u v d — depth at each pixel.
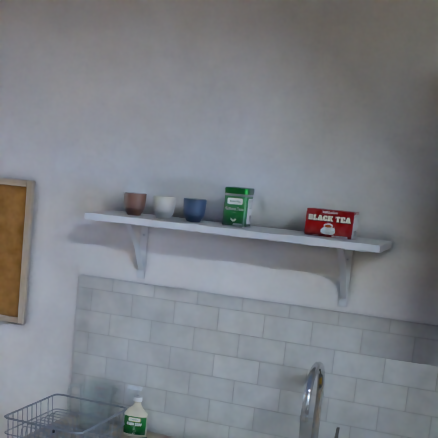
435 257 2.806
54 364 3.410
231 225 2.906
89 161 3.262
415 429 2.880
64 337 3.380
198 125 3.079
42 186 3.352
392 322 2.875
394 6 2.780
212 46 3.030
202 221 3.038
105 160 3.235
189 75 3.073
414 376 2.864
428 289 2.825
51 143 3.318
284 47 2.931
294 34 2.914
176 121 3.110
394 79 2.802
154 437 3.209
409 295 2.850
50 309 3.392
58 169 3.317
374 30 2.811
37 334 3.427
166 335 3.202
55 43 3.269
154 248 3.192
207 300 3.124
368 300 2.904
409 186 2.816
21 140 3.368
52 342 3.403
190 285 3.151
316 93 2.904
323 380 2.903
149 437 3.204
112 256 3.263
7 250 3.425
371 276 2.893
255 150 3.006
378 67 2.818
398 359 2.879
